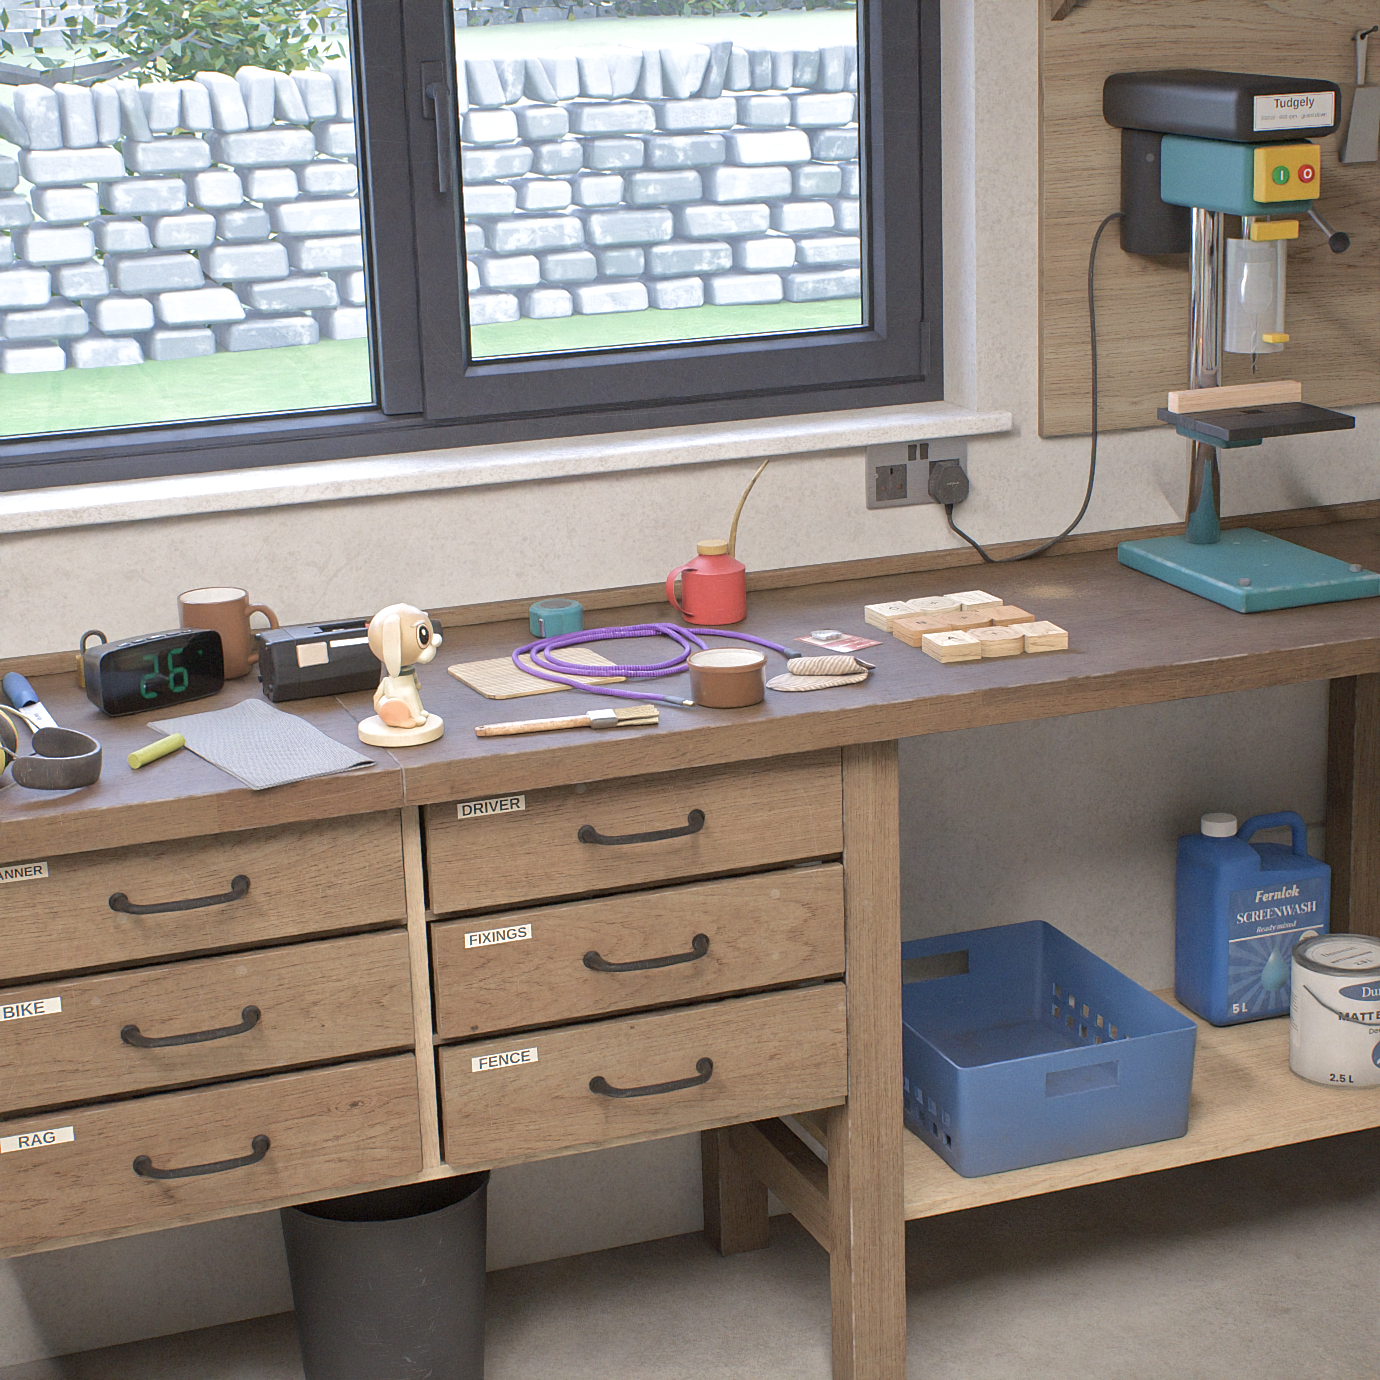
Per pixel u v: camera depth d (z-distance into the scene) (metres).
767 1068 3.276
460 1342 3.419
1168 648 3.355
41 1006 2.956
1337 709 4.044
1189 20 3.735
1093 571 3.746
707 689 3.162
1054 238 3.742
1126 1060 3.516
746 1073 3.268
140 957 2.981
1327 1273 3.754
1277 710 4.062
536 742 3.061
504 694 3.235
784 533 3.728
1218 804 4.065
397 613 3.046
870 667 3.287
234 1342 3.668
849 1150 3.355
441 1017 3.118
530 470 3.553
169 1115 3.034
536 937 3.135
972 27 3.656
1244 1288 3.721
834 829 3.232
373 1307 3.353
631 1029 3.203
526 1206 3.832
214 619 3.323
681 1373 3.553
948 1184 3.475
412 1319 3.365
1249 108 3.413
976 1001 3.915
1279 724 4.069
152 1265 3.663
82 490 3.456
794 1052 3.283
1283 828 4.114
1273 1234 3.868
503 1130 3.177
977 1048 3.866
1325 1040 3.704
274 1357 3.626
